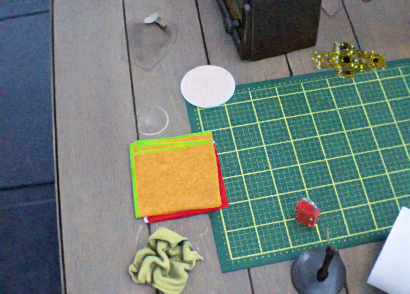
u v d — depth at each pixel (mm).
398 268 1034
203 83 1348
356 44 1400
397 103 1320
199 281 1153
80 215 1220
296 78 1355
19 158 2178
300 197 1224
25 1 2527
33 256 2005
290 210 1212
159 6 1465
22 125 2242
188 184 1232
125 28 1443
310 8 1290
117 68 1383
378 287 1080
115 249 1186
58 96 1353
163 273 1150
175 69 1377
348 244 1175
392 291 1064
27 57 2387
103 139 1299
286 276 1153
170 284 1137
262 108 1321
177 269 1139
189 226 1205
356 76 1355
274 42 1345
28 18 2482
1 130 2234
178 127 1308
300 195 1226
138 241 1193
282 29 1319
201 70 1366
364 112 1311
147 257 1147
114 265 1171
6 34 2447
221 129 1300
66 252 1185
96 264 1172
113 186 1248
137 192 1228
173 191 1225
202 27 1432
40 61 2375
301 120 1305
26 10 2502
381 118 1303
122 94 1350
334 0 1463
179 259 1169
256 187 1236
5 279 1968
